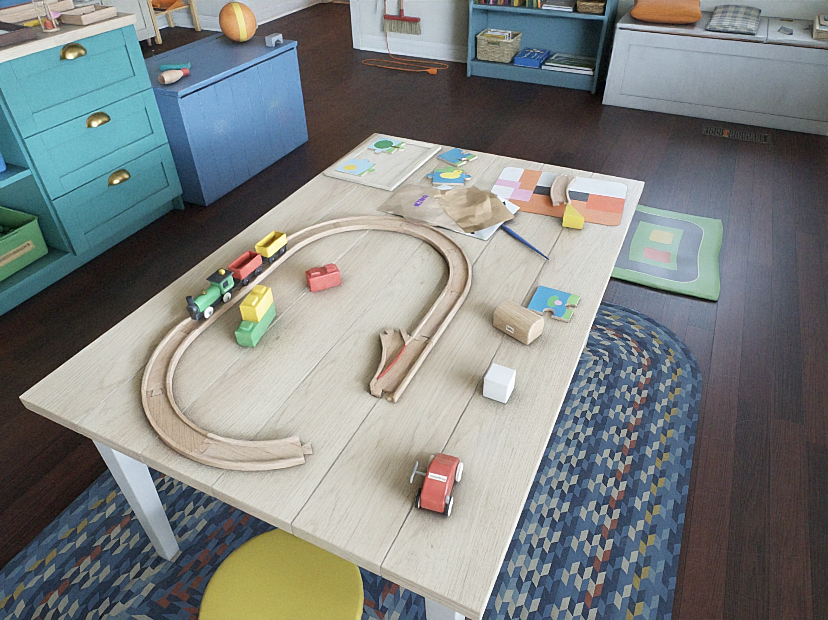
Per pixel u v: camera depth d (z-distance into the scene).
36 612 1.209
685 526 1.351
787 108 3.105
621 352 1.803
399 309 1.108
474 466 0.829
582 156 2.923
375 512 0.774
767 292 2.039
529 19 3.812
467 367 0.985
